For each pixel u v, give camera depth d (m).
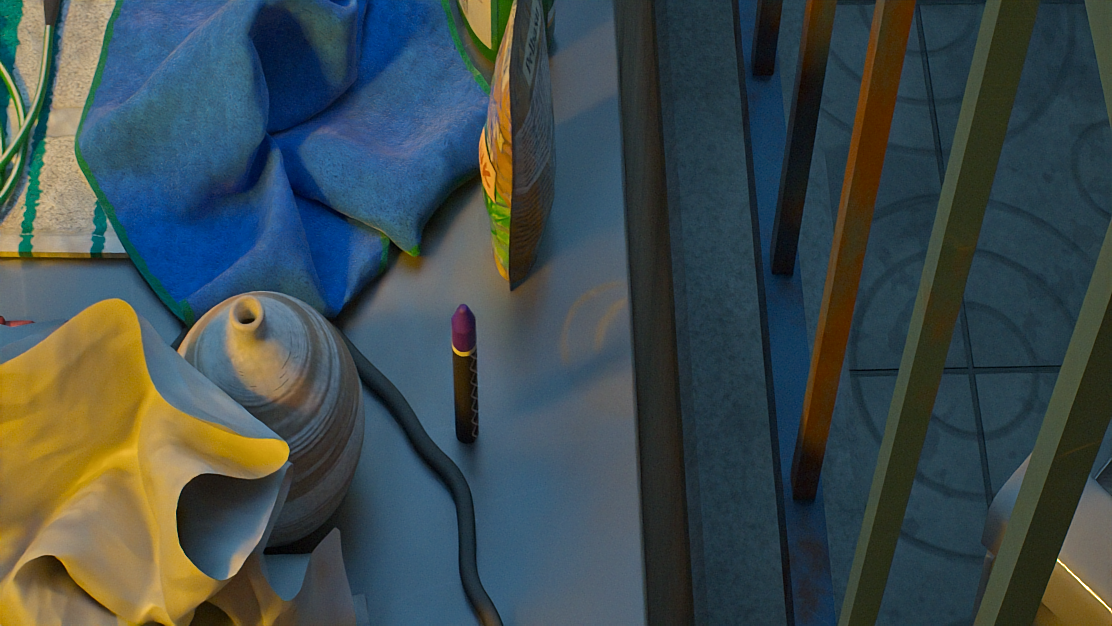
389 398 1.008
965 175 0.733
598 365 1.029
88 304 1.042
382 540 0.978
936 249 0.772
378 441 1.005
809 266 1.358
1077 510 0.956
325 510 0.945
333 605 0.909
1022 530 0.649
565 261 1.060
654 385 1.545
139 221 1.058
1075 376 0.587
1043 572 0.662
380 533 0.980
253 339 0.897
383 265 1.049
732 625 1.227
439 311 1.043
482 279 1.054
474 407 0.984
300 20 1.066
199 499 0.856
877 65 0.896
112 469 0.918
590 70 1.124
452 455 1.002
